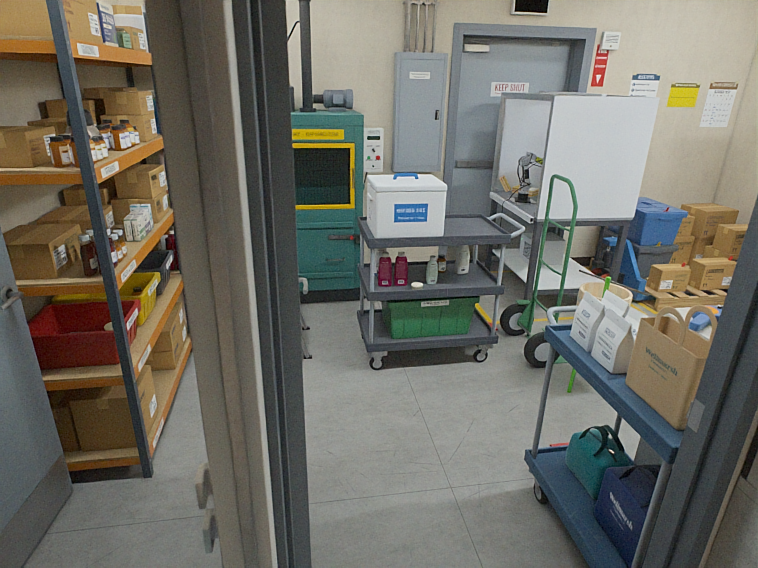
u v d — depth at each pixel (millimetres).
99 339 2076
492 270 4929
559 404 2892
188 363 3233
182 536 2017
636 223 4355
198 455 2449
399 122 4148
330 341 3538
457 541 2018
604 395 1607
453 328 3214
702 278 4190
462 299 3105
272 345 872
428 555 1956
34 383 1940
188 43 569
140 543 1983
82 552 1941
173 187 644
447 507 2178
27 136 1770
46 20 1647
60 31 1605
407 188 2808
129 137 2300
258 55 726
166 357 2891
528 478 2347
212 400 772
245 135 717
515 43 4373
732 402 1122
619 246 3865
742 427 1120
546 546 2004
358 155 3749
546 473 2105
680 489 1273
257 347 801
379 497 2223
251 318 732
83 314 2340
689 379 1365
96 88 2779
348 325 3773
